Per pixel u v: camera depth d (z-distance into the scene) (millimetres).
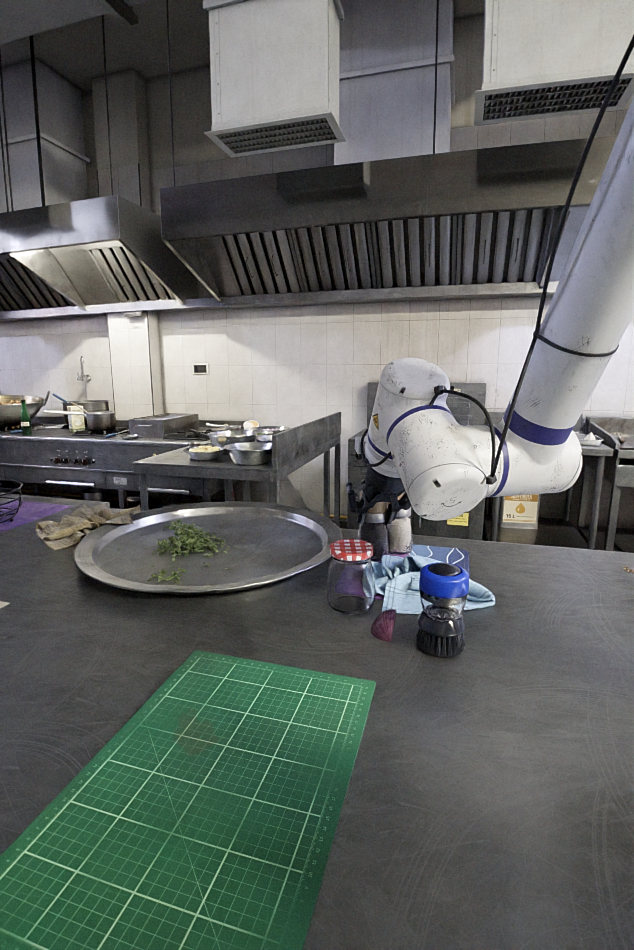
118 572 898
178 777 438
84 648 652
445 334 3354
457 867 356
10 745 477
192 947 301
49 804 407
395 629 699
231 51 2018
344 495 3797
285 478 3912
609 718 510
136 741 481
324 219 2545
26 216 3059
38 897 330
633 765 446
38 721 512
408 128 2713
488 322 3260
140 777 437
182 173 3656
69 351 4265
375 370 3540
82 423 3770
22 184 3497
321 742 480
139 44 3181
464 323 3305
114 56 3300
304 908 326
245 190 2632
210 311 3813
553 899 331
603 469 2573
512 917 320
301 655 637
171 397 4063
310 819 395
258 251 3188
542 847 370
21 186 3503
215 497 4131
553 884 341
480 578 866
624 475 2522
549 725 502
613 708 525
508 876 348
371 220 2494
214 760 458
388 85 2696
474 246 2898
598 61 1667
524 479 639
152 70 3479
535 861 359
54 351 4311
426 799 417
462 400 3292
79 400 4162
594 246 480
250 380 3832
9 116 3418
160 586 788
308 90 1964
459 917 321
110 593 815
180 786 428
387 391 685
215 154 3556
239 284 3458
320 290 3345
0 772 443
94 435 3505
